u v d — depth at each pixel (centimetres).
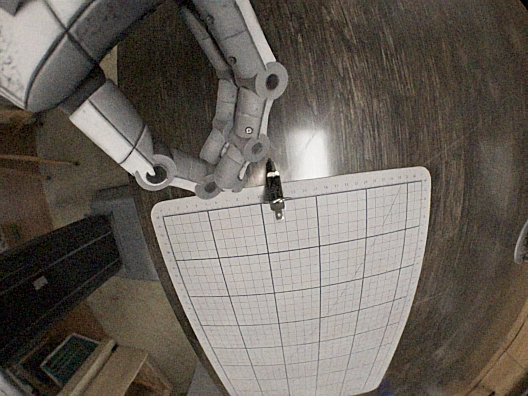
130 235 71.2
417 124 14.7
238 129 8.8
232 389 25.6
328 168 16.4
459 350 22.5
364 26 12.8
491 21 9.1
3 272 23.1
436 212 16.5
